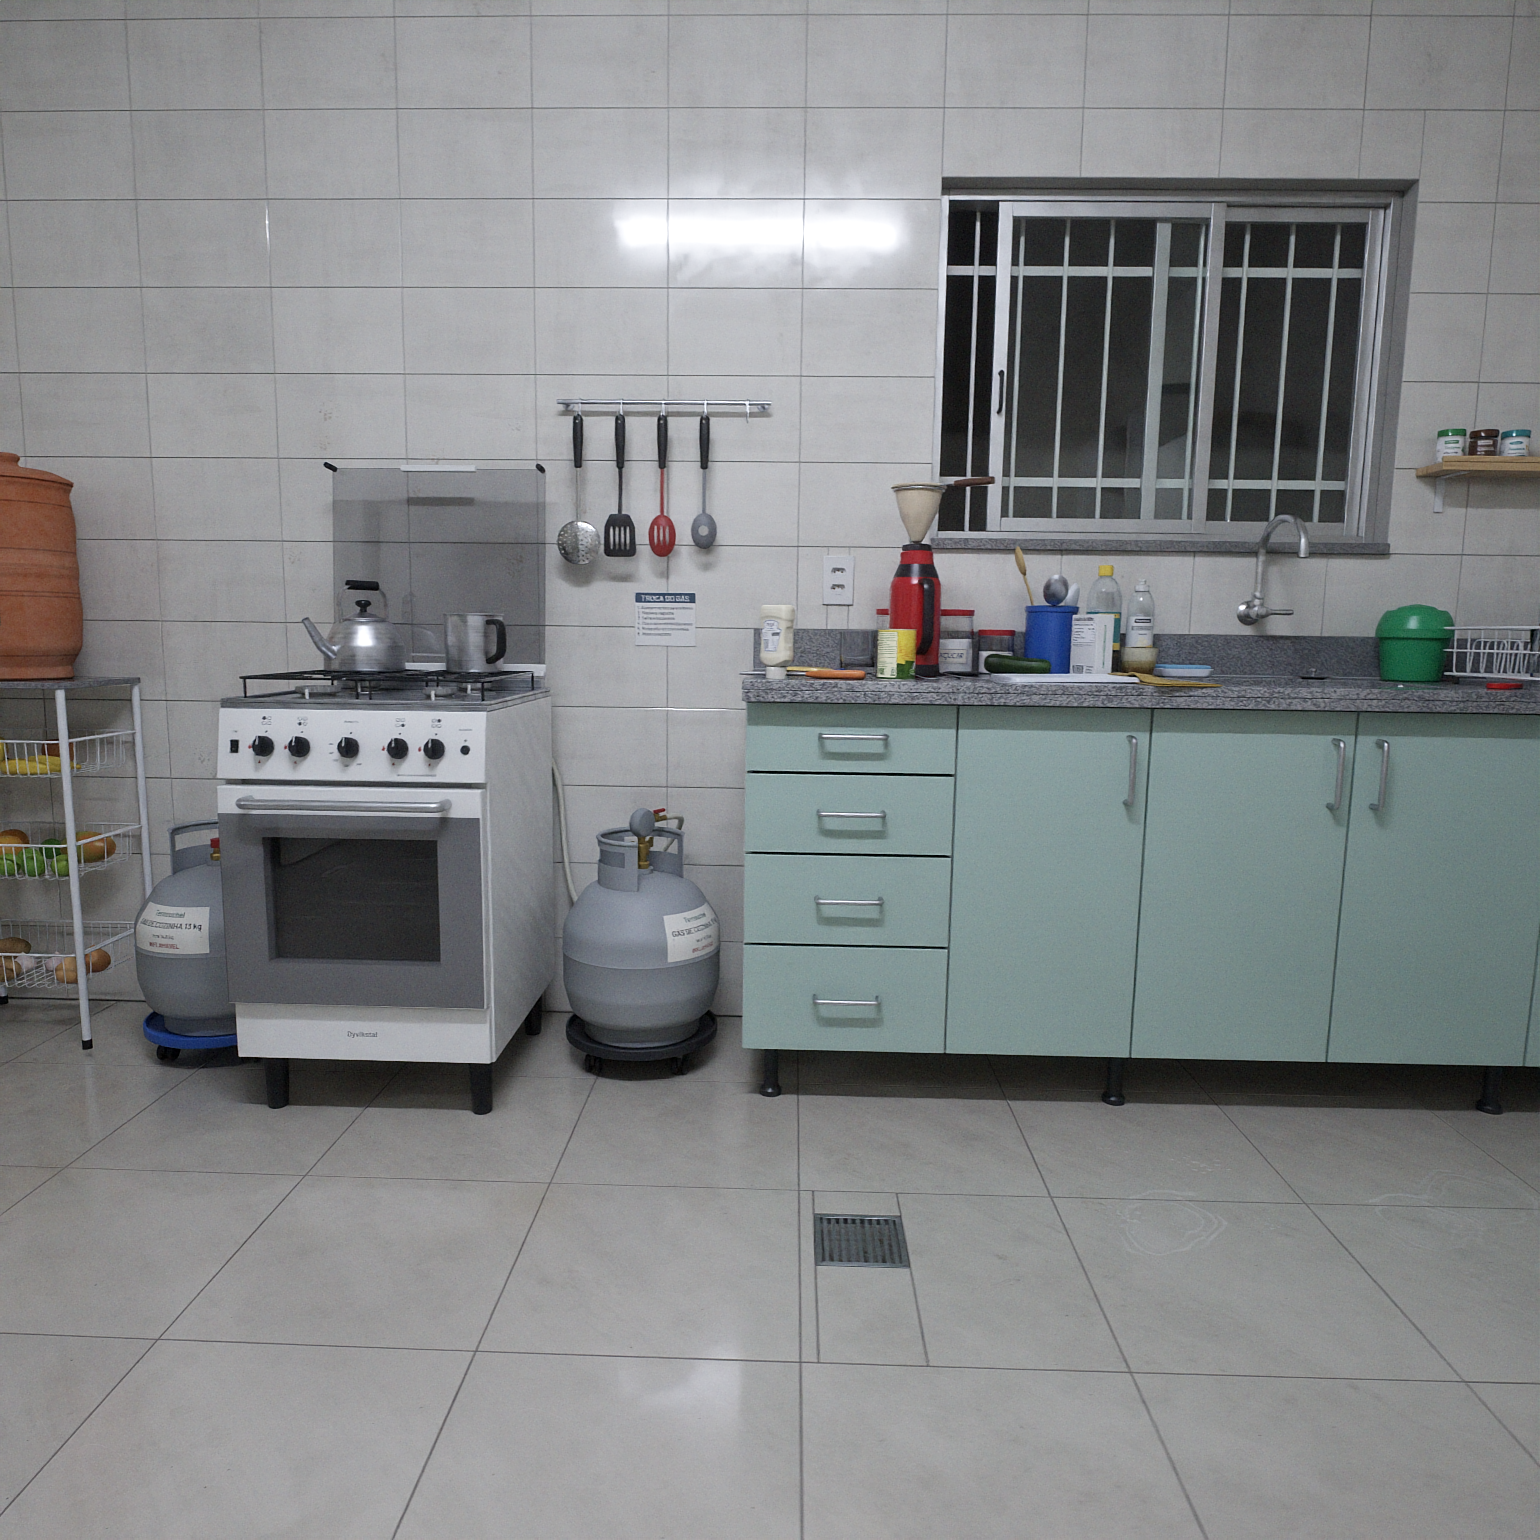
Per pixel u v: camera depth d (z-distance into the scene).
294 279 2.513
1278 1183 1.925
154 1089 2.250
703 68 2.422
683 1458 1.266
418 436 2.554
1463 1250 1.717
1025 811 2.092
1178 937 2.117
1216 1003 2.133
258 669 2.644
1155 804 2.082
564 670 2.621
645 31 2.415
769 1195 1.863
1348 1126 2.154
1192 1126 2.147
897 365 2.498
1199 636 2.541
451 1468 1.245
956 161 2.432
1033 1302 1.572
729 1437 1.300
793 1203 1.838
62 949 2.761
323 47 2.440
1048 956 2.131
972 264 3.591
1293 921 2.105
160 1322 1.497
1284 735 2.056
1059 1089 2.315
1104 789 2.081
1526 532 2.505
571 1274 1.626
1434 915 2.095
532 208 2.475
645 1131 2.096
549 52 2.427
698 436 2.534
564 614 2.602
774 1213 1.805
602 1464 1.255
